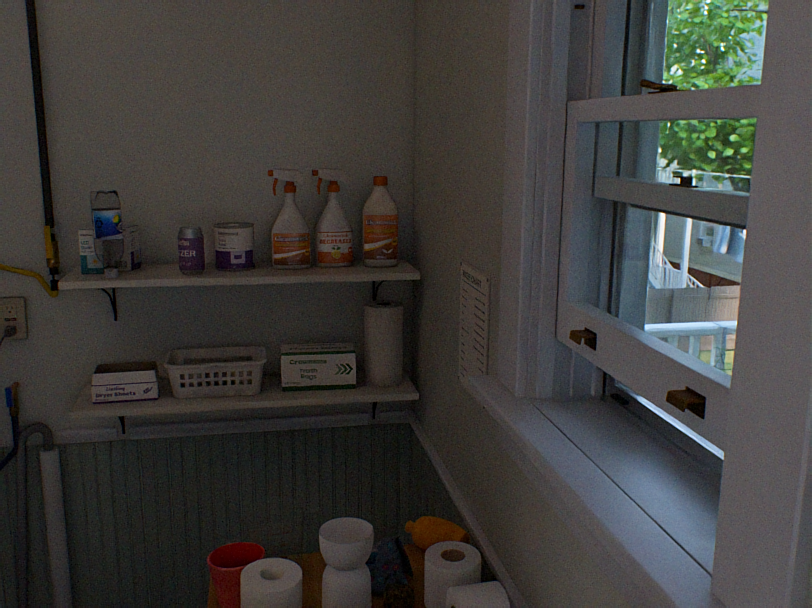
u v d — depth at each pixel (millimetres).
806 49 656
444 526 1687
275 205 2280
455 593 1392
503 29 1480
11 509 2319
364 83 2255
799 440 680
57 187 2161
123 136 2165
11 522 2325
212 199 2244
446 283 1983
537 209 1350
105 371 2184
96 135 2152
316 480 2475
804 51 658
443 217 1991
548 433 1251
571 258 1327
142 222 2221
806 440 674
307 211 2300
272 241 2160
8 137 2112
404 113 2294
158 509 2403
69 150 2147
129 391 2115
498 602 1381
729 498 785
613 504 1014
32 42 2029
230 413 2384
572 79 1314
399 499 2543
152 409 2084
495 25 1527
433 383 2166
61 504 2294
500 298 1492
